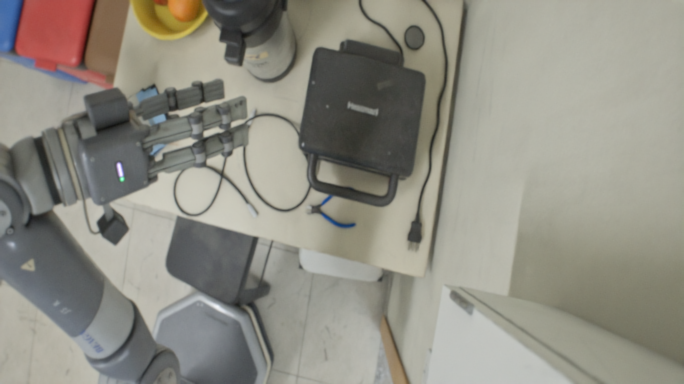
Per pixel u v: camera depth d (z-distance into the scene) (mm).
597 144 342
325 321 1657
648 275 255
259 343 1477
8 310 1642
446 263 820
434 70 933
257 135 925
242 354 1393
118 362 426
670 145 252
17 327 1640
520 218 491
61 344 1640
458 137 884
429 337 854
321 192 837
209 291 1210
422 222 923
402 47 934
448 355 312
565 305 355
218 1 608
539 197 446
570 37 419
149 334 476
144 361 458
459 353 286
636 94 295
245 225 918
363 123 817
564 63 427
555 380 157
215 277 1211
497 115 638
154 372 476
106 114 330
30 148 301
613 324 283
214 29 931
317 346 1653
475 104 781
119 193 340
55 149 305
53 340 1640
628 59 311
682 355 216
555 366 161
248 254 1215
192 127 373
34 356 1637
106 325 401
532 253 442
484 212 634
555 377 157
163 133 356
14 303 1643
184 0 861
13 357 1636
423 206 924
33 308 1644
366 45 842
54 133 310
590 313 315
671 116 254
